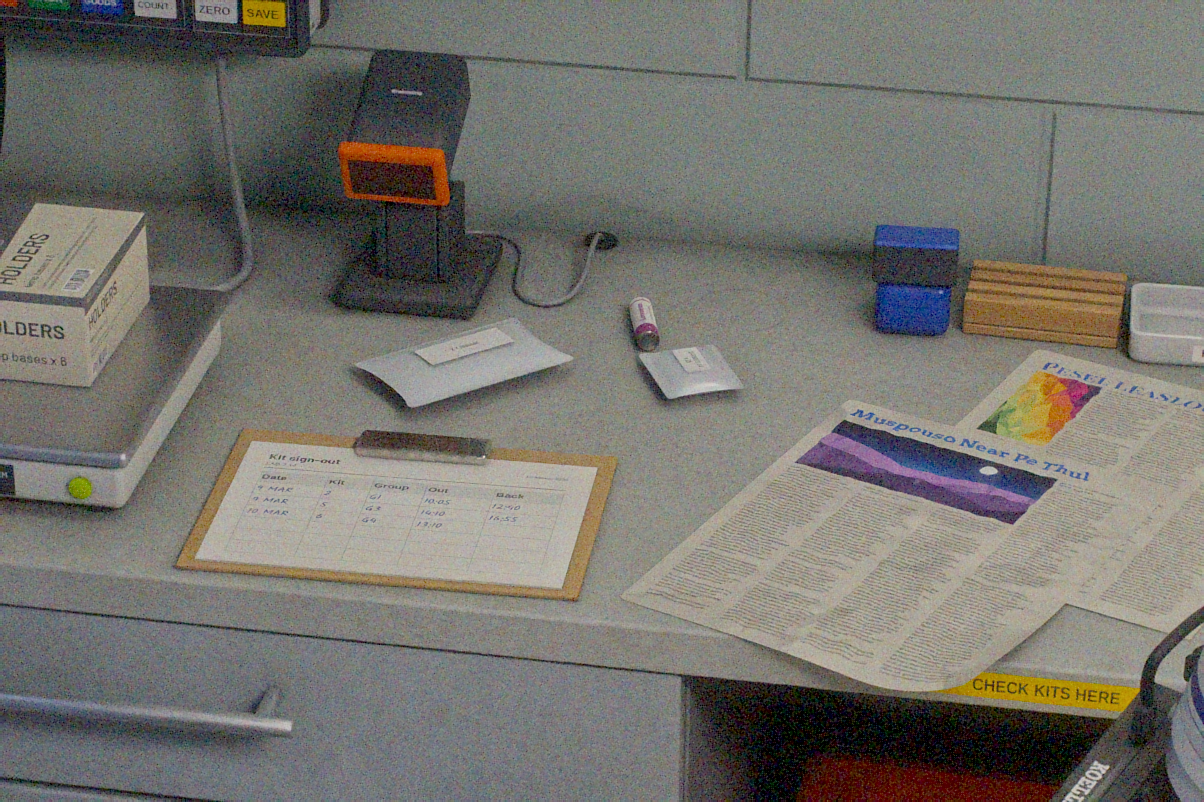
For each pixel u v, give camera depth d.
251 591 1.930
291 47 2.232
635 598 1.920
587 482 2.027
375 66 2.191
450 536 1.970
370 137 2.150
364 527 1.979
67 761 2.013
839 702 2.473
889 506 2.012
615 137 2.314
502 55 2.300
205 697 1.975
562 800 1.964
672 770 1.941
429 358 2.128
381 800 1.986
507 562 1.945
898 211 2.302
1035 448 2.077
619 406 2.122
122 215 2.105
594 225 2.347
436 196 2.160
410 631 1.924
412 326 2.216
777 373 2.163
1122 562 1.958
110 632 1.965
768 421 2.106
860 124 2.278
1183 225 2.270
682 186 2.322
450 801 1.978
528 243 2.328
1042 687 1.867
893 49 2.249
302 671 1.954
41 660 1.983
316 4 2.258
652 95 2.295
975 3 2.224
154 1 2.230
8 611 1.971
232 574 1.940
